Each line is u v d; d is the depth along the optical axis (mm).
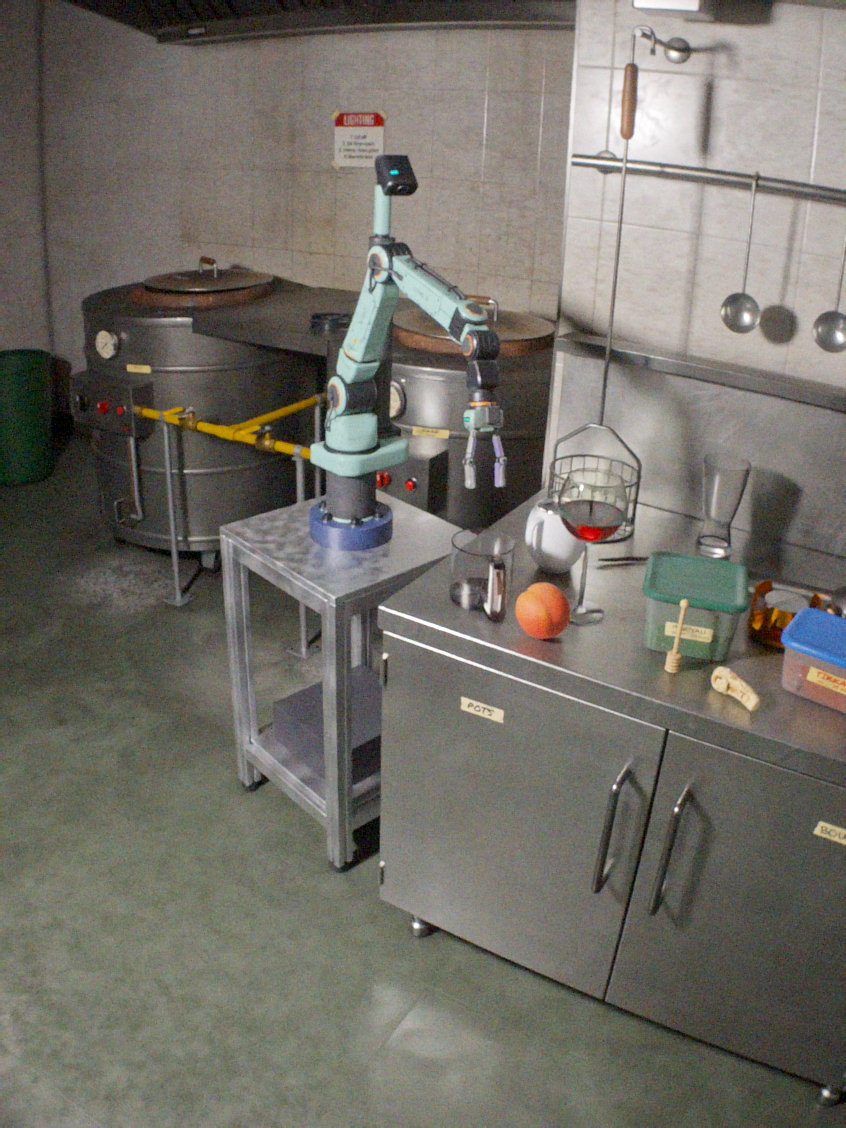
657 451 1784
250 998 1590
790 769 1150
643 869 1332
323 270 3306
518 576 1525
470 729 1414
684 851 1281
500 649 1320
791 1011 1276
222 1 2825
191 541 2983
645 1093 1424
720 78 1495
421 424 2276
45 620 2786
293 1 2715
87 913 1738
